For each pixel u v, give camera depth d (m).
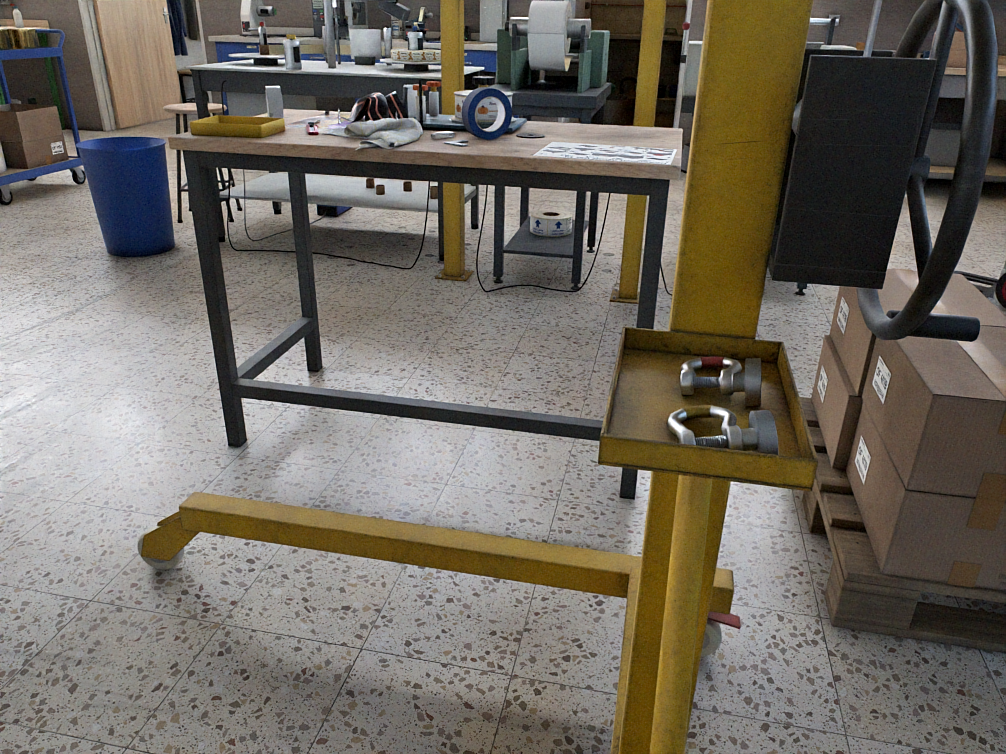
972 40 0.625
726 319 0.727
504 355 2.822
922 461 1.415
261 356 2.280
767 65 0.632
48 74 7.235
